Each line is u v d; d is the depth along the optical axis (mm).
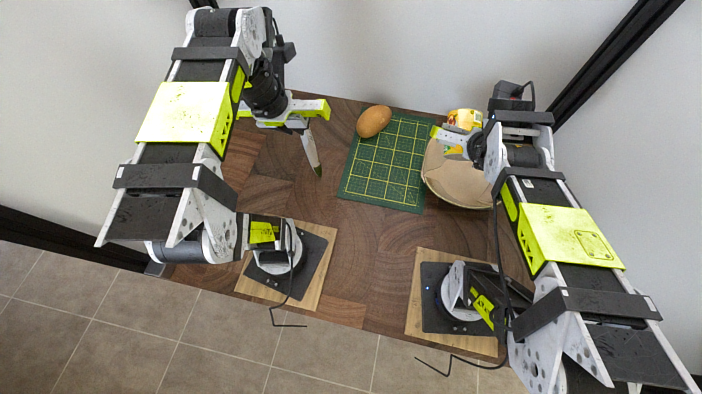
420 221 714
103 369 1278
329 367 1272
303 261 651
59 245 456
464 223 711
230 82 304
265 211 730
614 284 246
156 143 266
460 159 682
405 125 838
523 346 288
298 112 499
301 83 872
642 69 513
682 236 388
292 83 881
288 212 728
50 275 1456
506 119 402
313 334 1329
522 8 553
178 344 1317
